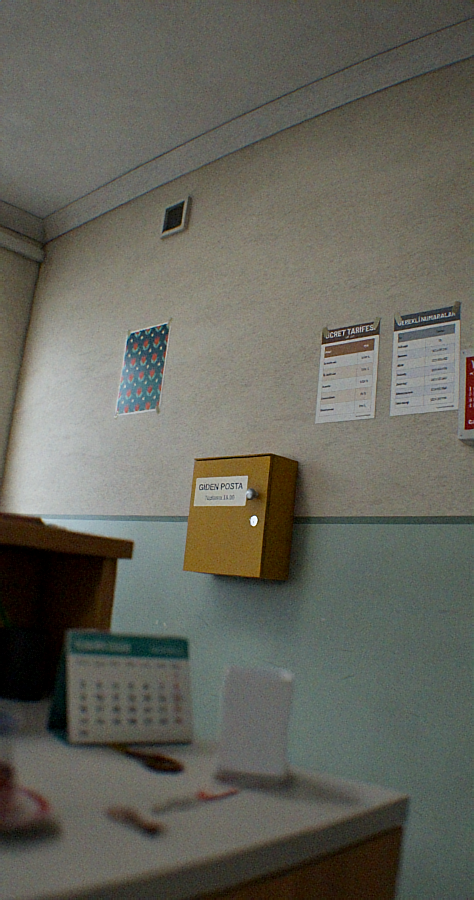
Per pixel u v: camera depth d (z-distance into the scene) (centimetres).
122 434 278.5
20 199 333.5
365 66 221.7
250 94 245.3
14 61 230.8
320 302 222.9
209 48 221.9
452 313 189.4
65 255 344.0
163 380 267.9
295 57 223.0
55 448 310.5
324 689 191.9
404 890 161.2
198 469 225.5
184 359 262.3
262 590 214.4
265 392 230.9
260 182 255.1
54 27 213.1
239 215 259.0
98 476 283.7
